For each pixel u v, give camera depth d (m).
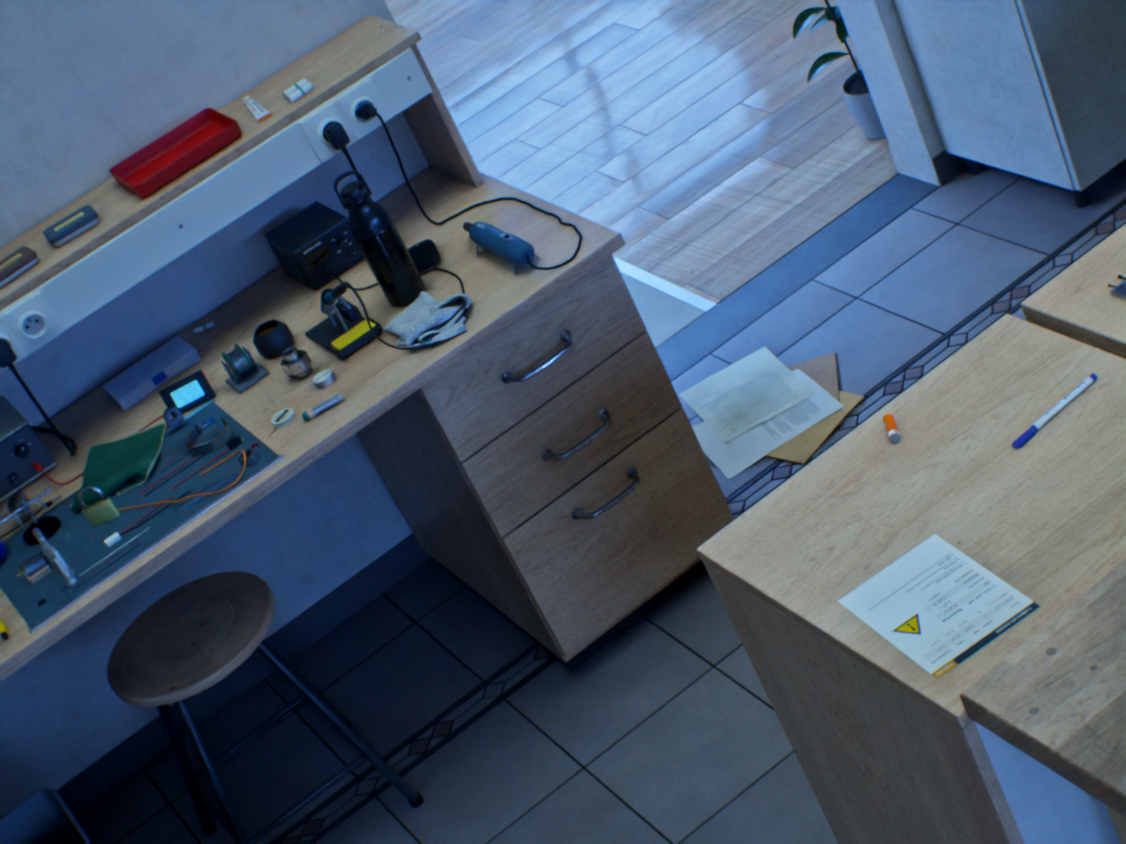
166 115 3.839
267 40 3.892
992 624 2.378
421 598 4.318
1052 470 2.554
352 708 4.110
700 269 4.947
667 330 4.784
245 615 3.617
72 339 3.881
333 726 4.088
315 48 3.936
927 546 2.531
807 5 5.896
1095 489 2.494
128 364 3.952
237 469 3.460
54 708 4.096
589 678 3.895
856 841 2.920
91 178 3.805
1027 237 4.502
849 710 2.587
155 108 3.825
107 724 4.166
